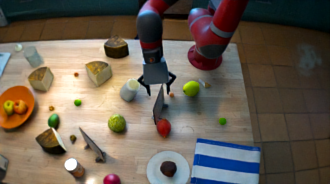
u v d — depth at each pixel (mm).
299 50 2787
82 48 1518
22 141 1186
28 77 1278
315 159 2067
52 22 2950
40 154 1156
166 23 2935
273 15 2813
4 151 1148
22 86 1293
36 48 1521
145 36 887
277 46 2800
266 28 2956
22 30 2890
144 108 1307
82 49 1514
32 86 1339
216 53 1082
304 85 2514
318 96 2442
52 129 1123
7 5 2659
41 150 1167
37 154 1155
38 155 1152
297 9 2689
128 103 1321
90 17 2986
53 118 1201
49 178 1095
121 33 2838
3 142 1174
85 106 1306
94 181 1101
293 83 2523
